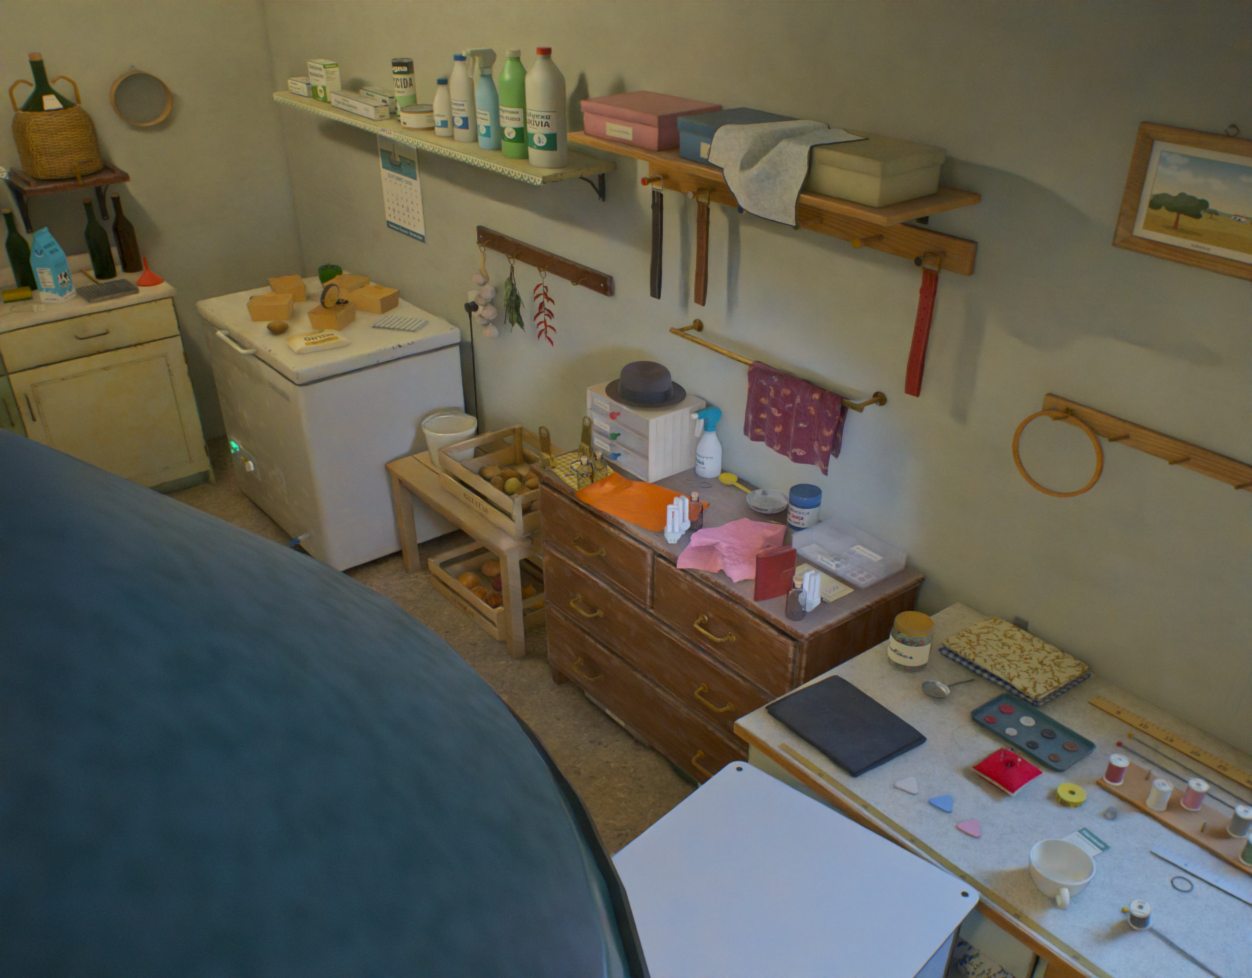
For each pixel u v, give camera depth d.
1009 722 2.108
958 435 2.304
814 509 2.616
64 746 0.125
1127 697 2.171
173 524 0.189
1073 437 2.093
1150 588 2.075
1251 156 1.667
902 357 2.349
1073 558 2.187
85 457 4.048
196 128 4.195
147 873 0.122
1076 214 1.933
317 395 3.478
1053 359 2.068
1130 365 1.952
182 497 4.339
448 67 3.310
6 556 0.147
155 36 3.972
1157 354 1.906
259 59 4.222
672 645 2.717
